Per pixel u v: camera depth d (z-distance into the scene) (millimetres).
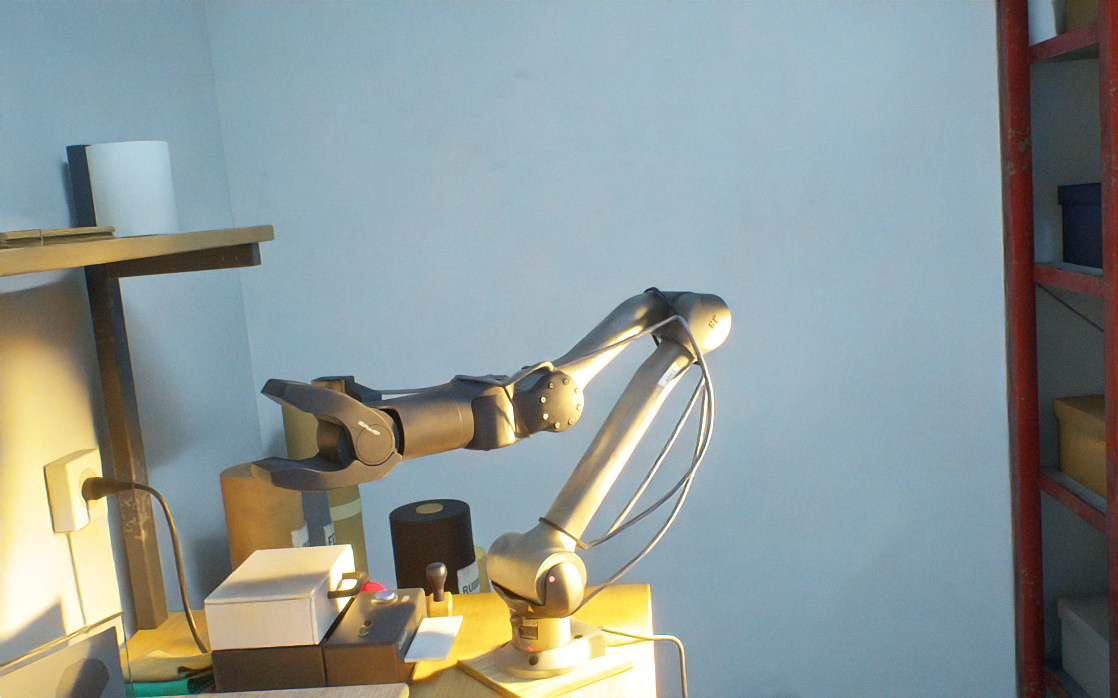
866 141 1915
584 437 2028
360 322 2024
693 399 1281
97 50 1539
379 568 2093
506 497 2055
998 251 1928
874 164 1920
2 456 1237
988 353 1956
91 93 1512
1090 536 1993
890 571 2027
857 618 2045
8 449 1250
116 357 1431
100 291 1418
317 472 1047
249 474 1591
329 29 1948
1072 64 1873
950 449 1986
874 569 2029
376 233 1997
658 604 2067
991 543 2007
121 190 1240
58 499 1324
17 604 1244
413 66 1948
